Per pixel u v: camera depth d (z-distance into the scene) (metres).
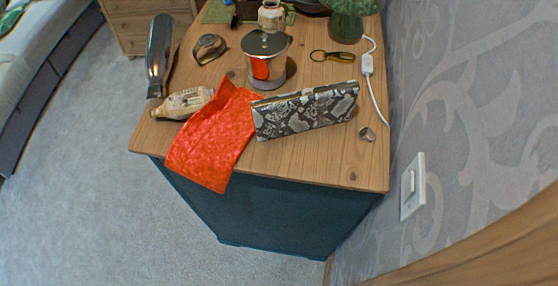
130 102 1.840
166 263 1.317
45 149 1.679
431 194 0.354
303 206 0.694
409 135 0.491
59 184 1.537
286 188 0.616
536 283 0.100
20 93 1.491
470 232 0.231
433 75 0.393
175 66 0.671
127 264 1.305
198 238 1.385
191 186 0.729
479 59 0.248
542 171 0.138
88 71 2.051
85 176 1.565
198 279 1.280
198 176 0.541
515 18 0.169
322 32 0.715
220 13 0.768
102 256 1.319
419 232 0.368
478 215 0.224
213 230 1.158
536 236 0.115
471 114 0.267
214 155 0.534
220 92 0.566
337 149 0.544
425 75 0.430
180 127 0.580
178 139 0.548
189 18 1.622
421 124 0.433
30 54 1.506
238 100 0.597
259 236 1.076
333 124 0.572
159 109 0.557
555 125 0.126
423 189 0.378
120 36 1.815
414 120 0.472
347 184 0.509
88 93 1.919
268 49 0.532
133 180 1.549
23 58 1.411
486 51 0.232
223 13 0.767
